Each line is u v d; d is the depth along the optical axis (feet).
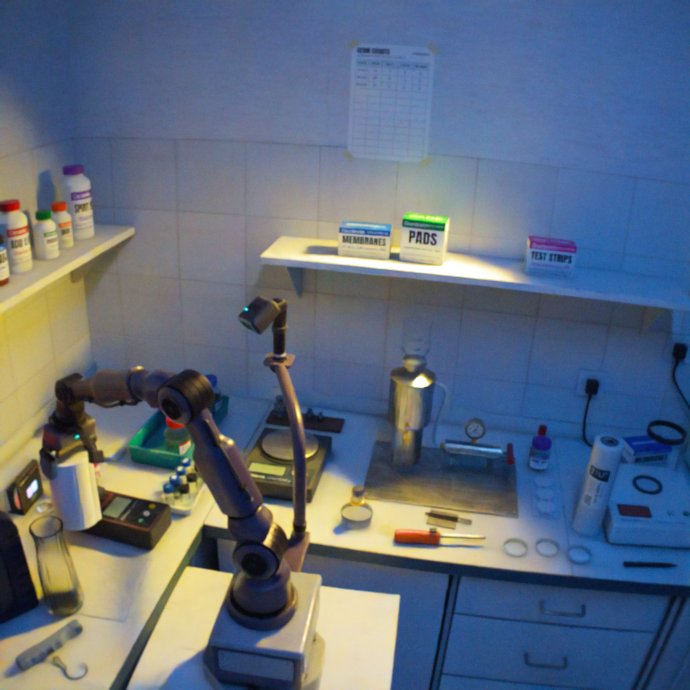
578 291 5.298
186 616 4.572
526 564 4.857
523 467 6.029
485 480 5.796
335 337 6.564
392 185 5.881
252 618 3.776
